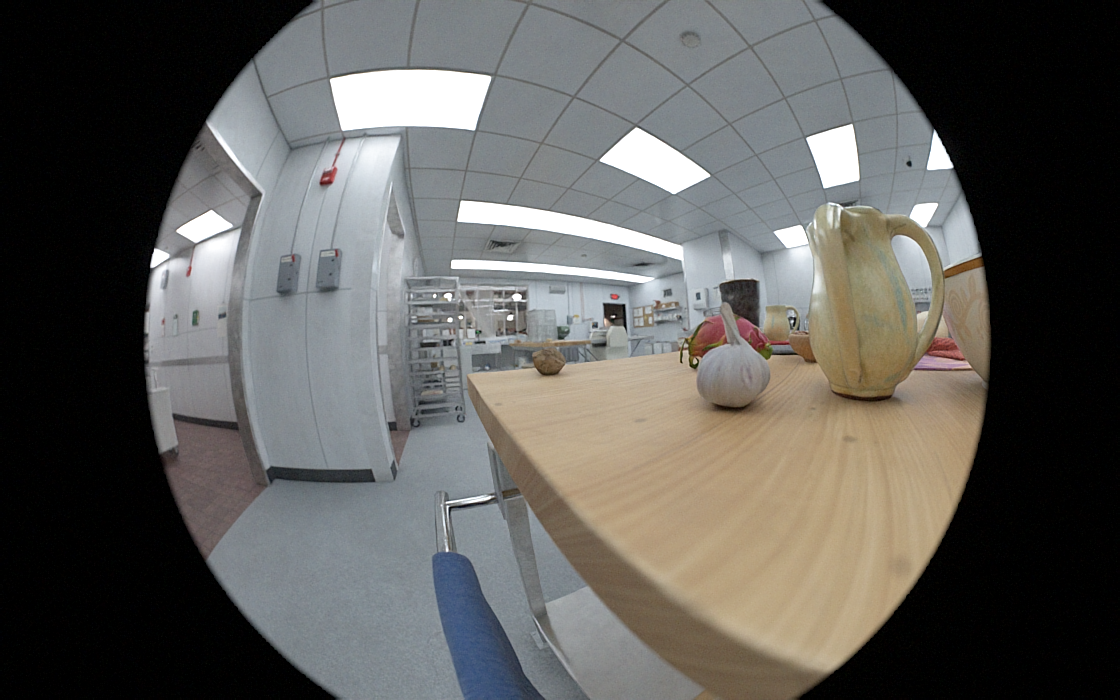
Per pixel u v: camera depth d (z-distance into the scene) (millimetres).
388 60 542
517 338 6839
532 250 4668
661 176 2246
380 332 2239
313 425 1042
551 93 1187
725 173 1990
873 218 64
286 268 880
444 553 115
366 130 1053
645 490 75
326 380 1123
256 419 741
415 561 675
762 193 2181
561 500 78
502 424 158
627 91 1149
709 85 926
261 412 790
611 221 3504
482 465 1700
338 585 357
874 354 74
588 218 3397
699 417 141
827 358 115
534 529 1015
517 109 1320
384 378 2252
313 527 592
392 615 352
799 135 1030
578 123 1526
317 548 479
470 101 1144
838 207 75
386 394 2256
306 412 1021
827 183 1449
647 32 605
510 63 873
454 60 746
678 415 150
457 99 1093
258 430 736
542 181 2394
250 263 693
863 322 80
